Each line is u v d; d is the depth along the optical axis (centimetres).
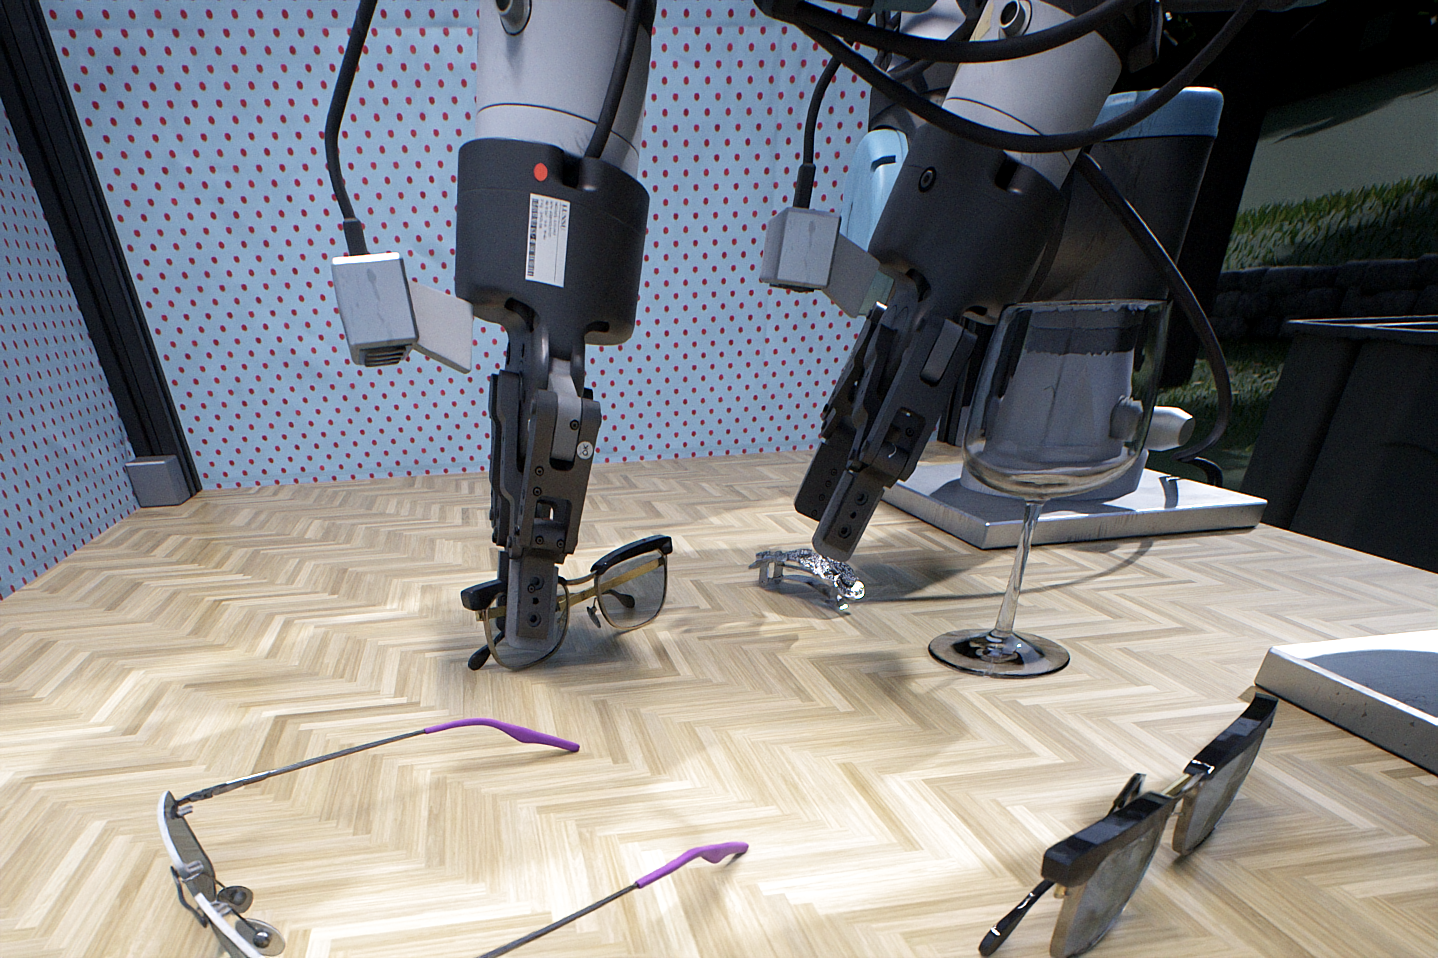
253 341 74.7
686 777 30.8
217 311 73.0
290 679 40.0
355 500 74.5
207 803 30.4
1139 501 56.6
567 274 30.1
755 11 67.2
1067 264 50.9
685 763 31.7
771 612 45.7
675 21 66.7
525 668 40.2
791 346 82.3
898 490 64.0
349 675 40.2
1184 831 23.9
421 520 67.0
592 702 36.6
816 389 85.1
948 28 45.4
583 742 33.4
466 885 25.7
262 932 21.4
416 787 30.8
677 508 67.5
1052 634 41.5
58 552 60.0
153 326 72.9
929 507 59.9
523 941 20.0
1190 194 49.3
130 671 41.6
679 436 85.6
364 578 53.9
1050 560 52.0
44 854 27.9
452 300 31.5
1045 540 54.6
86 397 67.6
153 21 61.9
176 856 21.5
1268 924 22.9
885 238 36.5
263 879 26.3
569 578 52.3
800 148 73.0
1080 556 52.5
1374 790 28.5
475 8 64.4
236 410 77.7
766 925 23.6
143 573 56.7
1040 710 34.5
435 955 23.0
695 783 30.4
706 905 24.4
